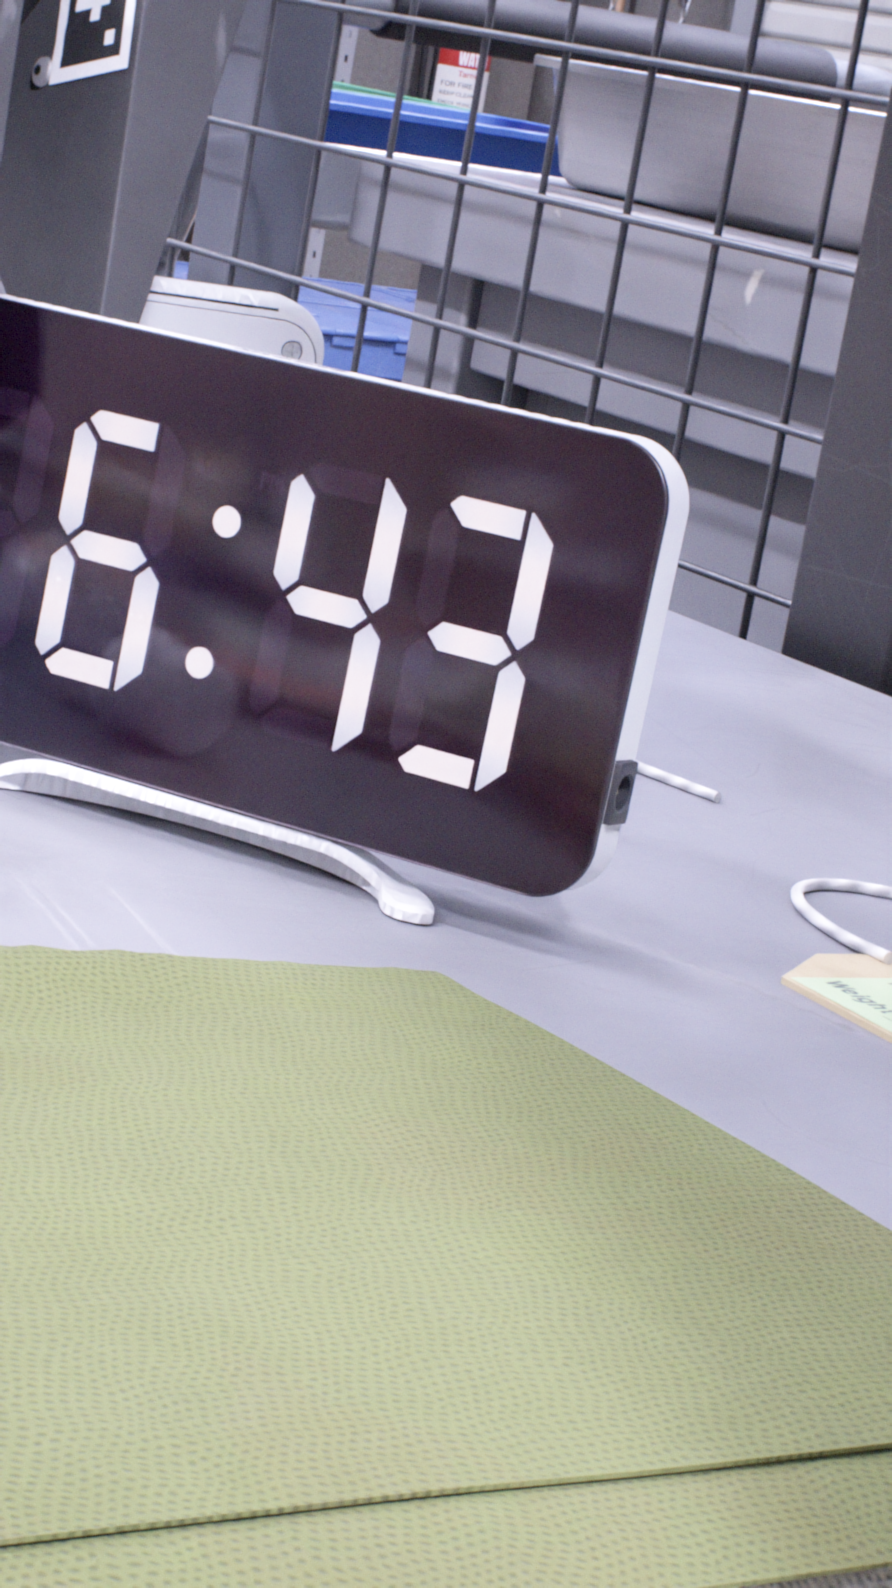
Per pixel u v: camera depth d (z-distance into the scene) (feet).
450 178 3.977
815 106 4.095
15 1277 1.251
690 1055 1.856
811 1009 1.992
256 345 2.509
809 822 2.501
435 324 3.996
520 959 1.991
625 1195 1.459
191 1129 1.446
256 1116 1.476
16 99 2.289
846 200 4.109
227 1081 1.515
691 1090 1.793
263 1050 1.569
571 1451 1.182
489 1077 1.588
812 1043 1.921
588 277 4.242
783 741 2.793
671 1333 1.311
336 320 16.947
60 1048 1.524
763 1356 1.303
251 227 4.612
